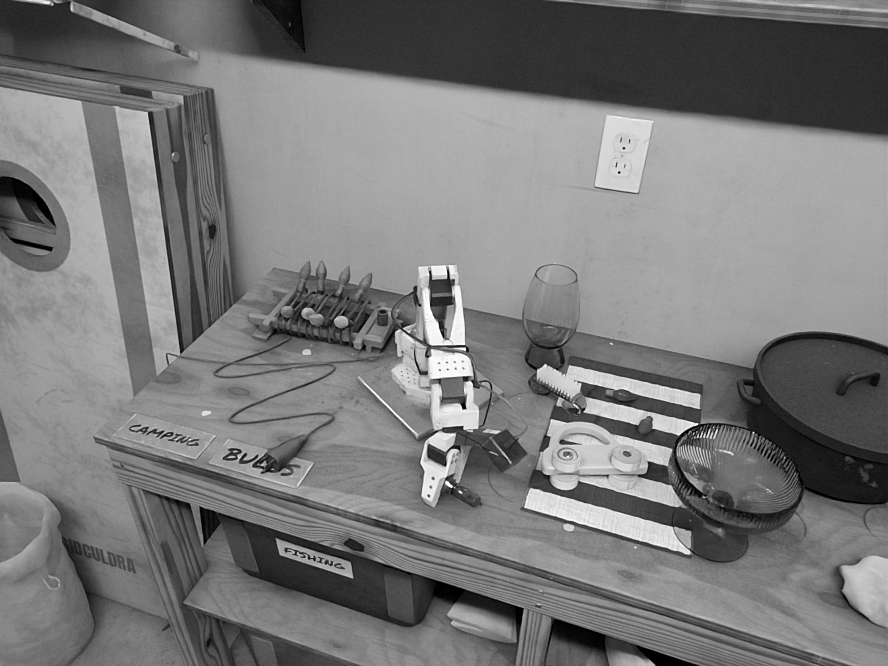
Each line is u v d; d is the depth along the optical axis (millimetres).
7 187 1392
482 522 930
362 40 1117
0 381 1523
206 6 1172
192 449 1021
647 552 900
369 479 985
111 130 1146
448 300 928
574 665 1219
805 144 994
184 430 1051
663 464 1023
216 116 1275
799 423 928
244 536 1235
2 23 1326
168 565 1223
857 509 969
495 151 1147
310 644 1236
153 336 1322
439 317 1023
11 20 1315
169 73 1267
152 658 1661
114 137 1150
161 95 1191
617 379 1177
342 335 1199
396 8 1072
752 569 885
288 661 1431
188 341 1337
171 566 1233
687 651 886
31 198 1395
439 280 934
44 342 1424
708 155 1043
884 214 1012
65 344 1407
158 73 1275
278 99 1224
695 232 1114
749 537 925
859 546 920
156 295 1274
